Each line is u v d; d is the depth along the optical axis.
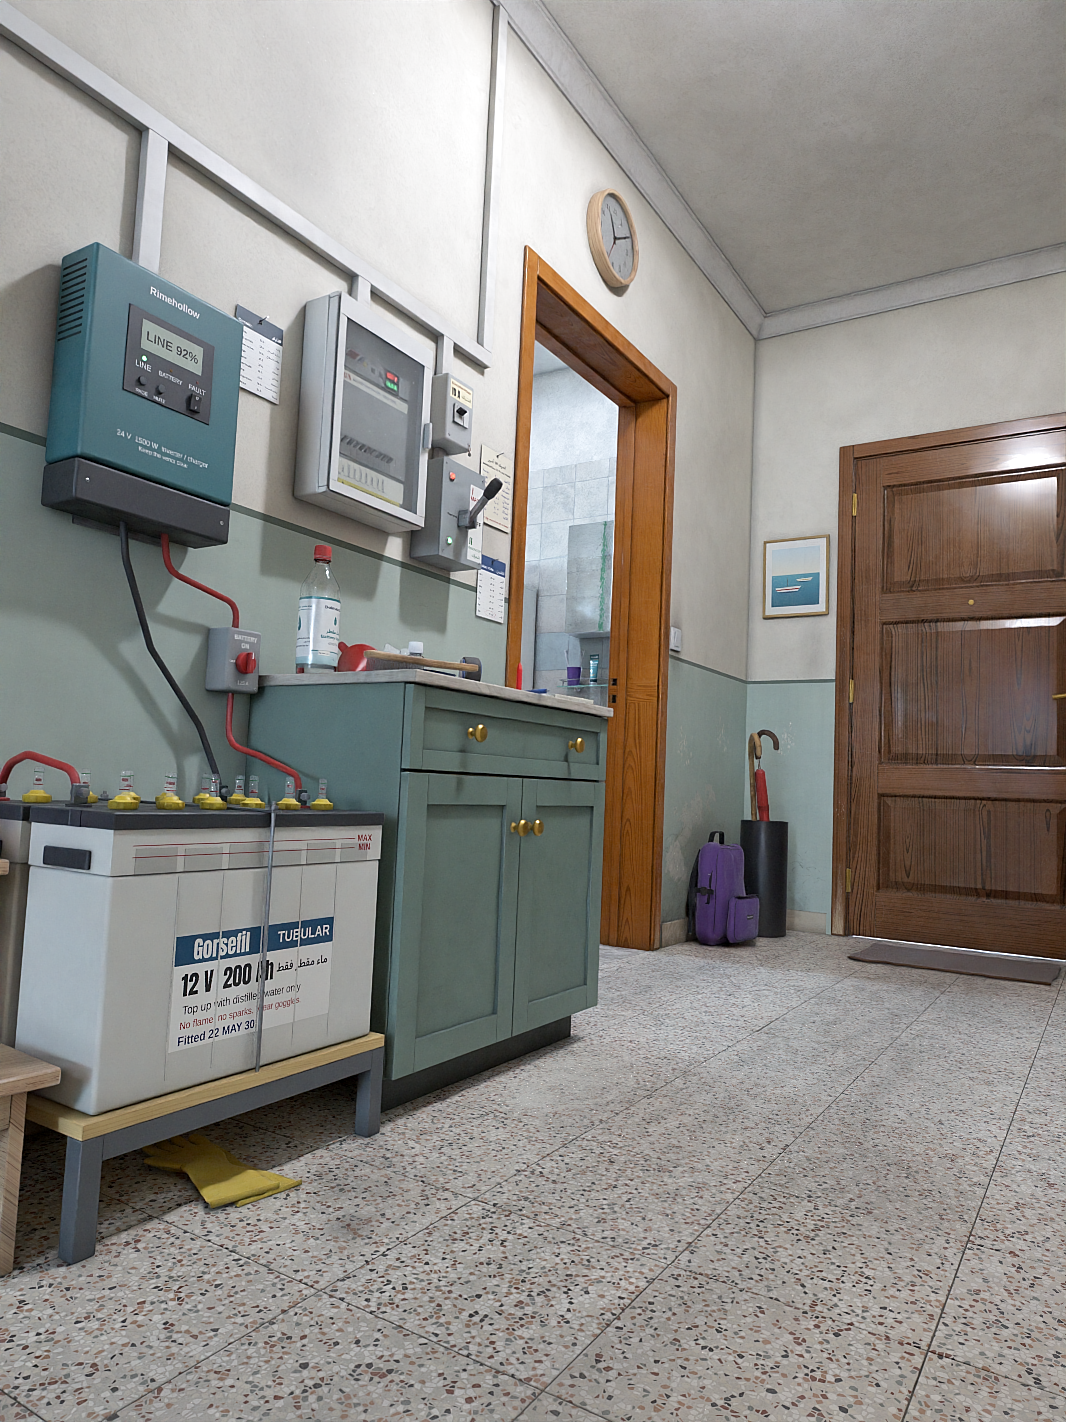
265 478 1.911
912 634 3.981
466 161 2.503
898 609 4.018
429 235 2.368
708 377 3.961
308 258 2.015
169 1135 1.212
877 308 4.162
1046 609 3.717
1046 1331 1.049
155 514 1.575
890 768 3.978
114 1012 1.162
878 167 3.340
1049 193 3.442
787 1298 1.096
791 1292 1.109
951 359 3.992
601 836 2.219
